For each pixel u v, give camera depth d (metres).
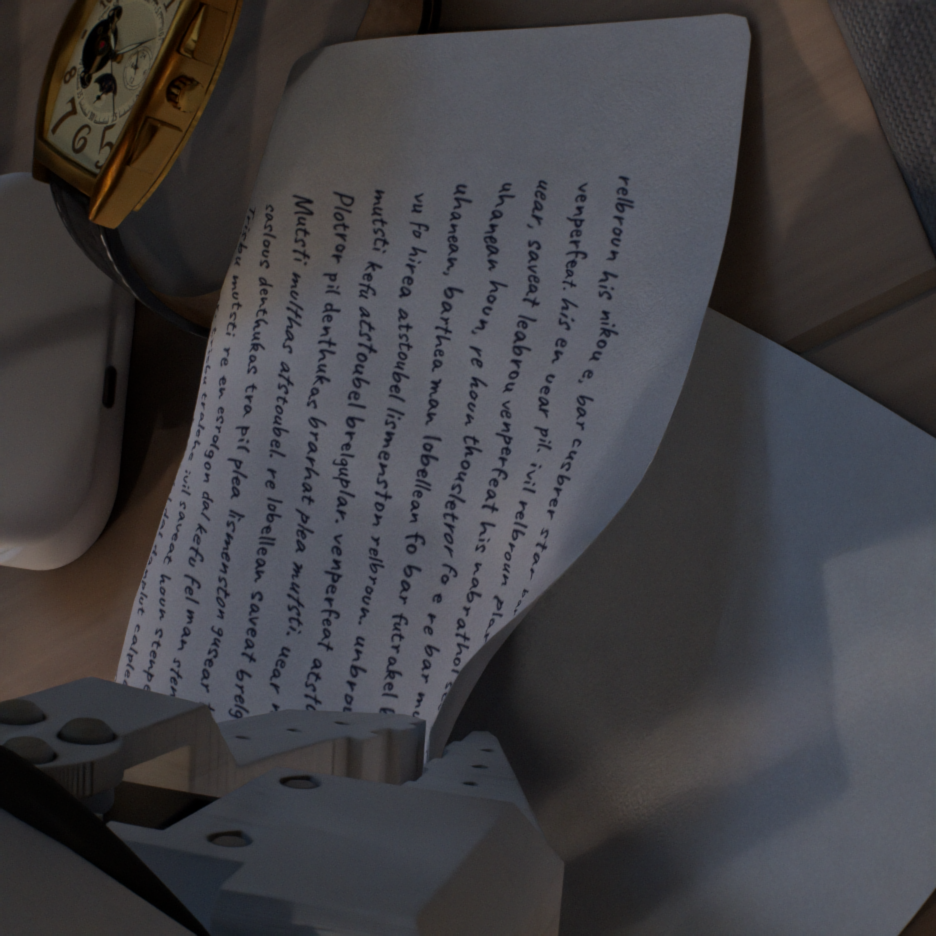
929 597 0.273
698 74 0.320
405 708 0.312
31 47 0.472
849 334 0.297
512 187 0.331
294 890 0.178
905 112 0.292
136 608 0.356
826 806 0.276
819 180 0.305
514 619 0.276
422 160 0.339
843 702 0.279
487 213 0.332
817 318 0.301
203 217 0.410
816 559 0.289
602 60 0.330
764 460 0.301
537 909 0.196
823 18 0.310
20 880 0.152
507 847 0.199
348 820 0.199
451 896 0.182
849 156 0.302
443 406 0.326
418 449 0.327
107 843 0.162
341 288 0.341
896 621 0.276
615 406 0.304
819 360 0.300
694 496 0.310
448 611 0.313
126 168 0.331
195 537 0.347
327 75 0.351
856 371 0.295
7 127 0.472
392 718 0.274
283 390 0.342
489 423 0.321
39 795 0.160
